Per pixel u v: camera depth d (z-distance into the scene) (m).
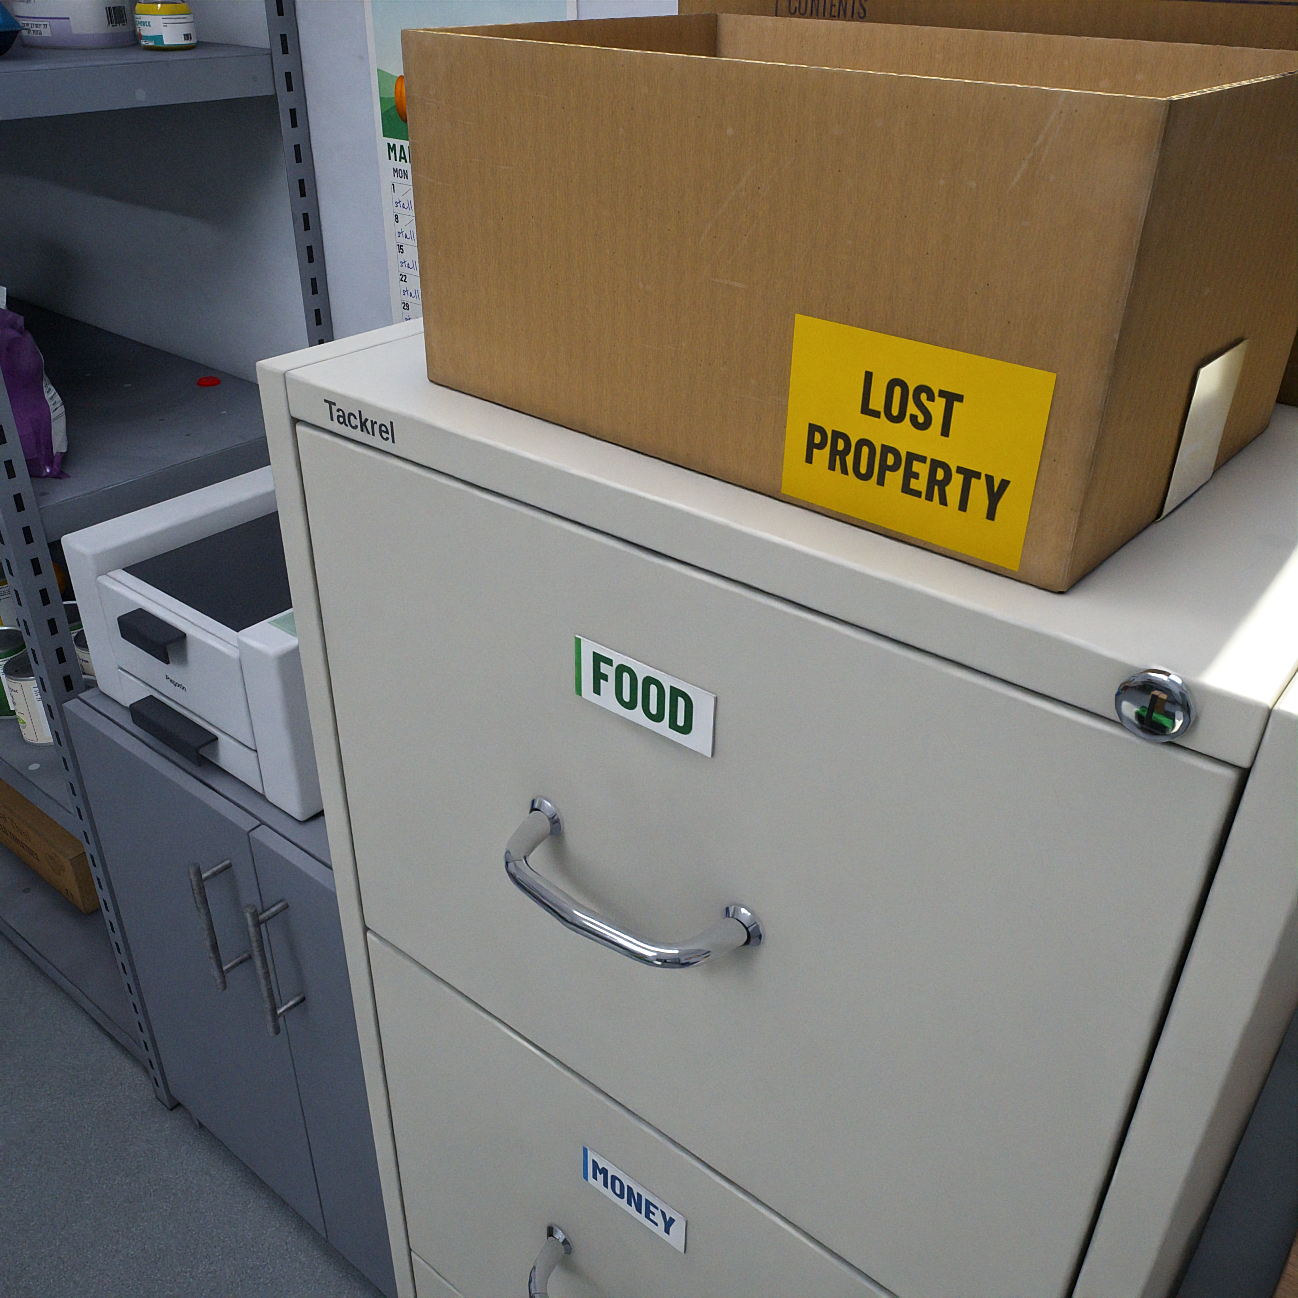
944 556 0.394
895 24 0.537
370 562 0.563
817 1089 0.506
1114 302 0.326
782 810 0.453
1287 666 0.337
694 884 0.504
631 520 0.443
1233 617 0.361
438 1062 0.729
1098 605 0.366
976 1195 0.469
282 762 1.139
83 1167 1.683
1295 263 0.439
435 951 0.675
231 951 1.322
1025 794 0.380
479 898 0.621
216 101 1.493
